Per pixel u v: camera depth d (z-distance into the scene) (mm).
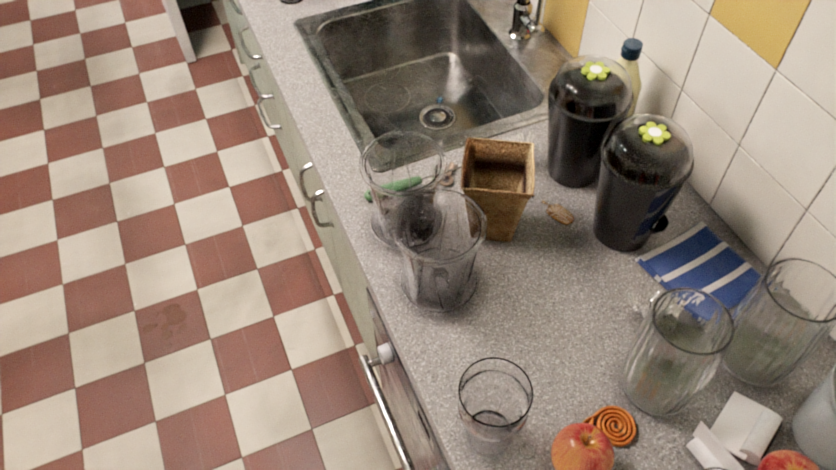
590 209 1214
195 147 2629
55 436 1921
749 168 1088
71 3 3251
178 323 2140
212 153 2608
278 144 2630
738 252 1148
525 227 1191
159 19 3157
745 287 1096
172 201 2459
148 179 2529
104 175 2546
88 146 2644
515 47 1503
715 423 961
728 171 1135
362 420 1930
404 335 1063
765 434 923
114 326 2139
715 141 1141
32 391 2008
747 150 1079
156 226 2388
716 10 1044
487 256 1154
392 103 1655
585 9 1373
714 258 1135
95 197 2478
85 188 2507
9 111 2779
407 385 1274
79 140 2666
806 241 1027
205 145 2635
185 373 2033
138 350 2084
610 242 1144
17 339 2118
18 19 3177
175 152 2614
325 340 2092
